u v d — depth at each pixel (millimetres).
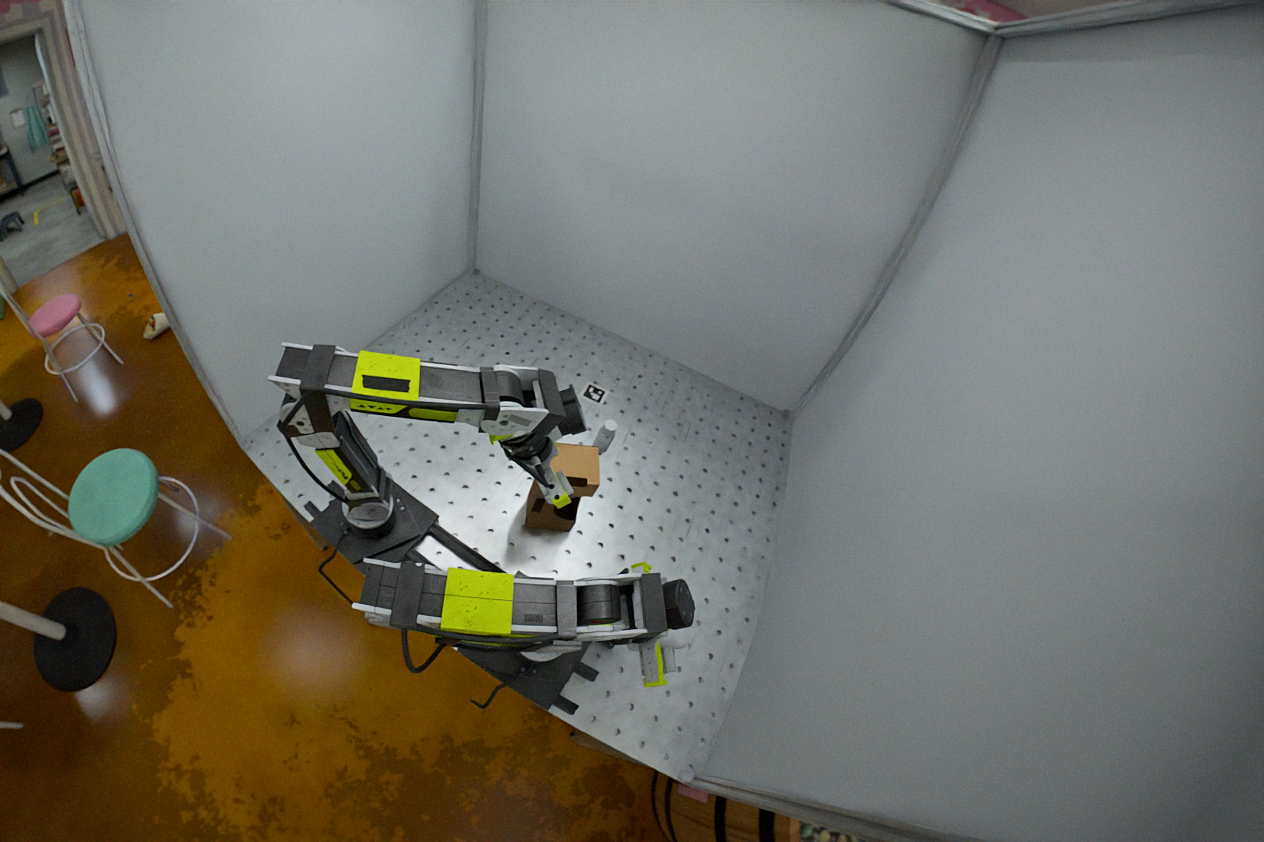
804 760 214
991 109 315
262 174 697
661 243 983
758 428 902
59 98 2385
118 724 677
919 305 473
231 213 677
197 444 1663
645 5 715
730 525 705
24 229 3688
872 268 640
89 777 517
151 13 417
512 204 1230
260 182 701
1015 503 167
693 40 694
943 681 144
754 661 447
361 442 581
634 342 1182
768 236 789
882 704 184
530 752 781
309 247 861
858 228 633
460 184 1222
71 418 1668
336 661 1013
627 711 445
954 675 139
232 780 637
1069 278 170
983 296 305
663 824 501
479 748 799
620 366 1105
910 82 436
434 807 646
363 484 567
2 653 706
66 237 3408
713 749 359
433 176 1105
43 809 401
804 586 461
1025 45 233
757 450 849
